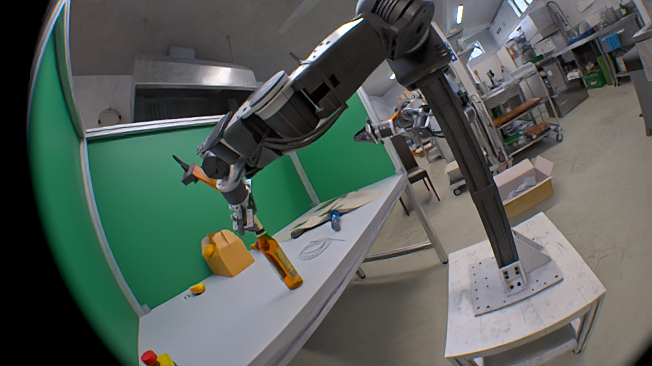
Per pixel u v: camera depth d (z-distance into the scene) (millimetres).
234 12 1559
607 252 367
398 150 2800
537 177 1371
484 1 4692
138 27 731
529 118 3015
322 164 1443
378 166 1298
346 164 1375
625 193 501
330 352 627
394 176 1213
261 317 251
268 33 2178
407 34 258
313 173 1481
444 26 5913
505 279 359
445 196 2310
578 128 1582
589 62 2236
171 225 515
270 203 1128
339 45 210
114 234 211
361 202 961
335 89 216
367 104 1251
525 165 1458
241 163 261
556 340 216
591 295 143
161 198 526
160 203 510
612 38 1171
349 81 228
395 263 1436
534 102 1816
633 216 352
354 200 1062
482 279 429
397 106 726
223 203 841
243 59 2208
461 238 1342
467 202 1858
